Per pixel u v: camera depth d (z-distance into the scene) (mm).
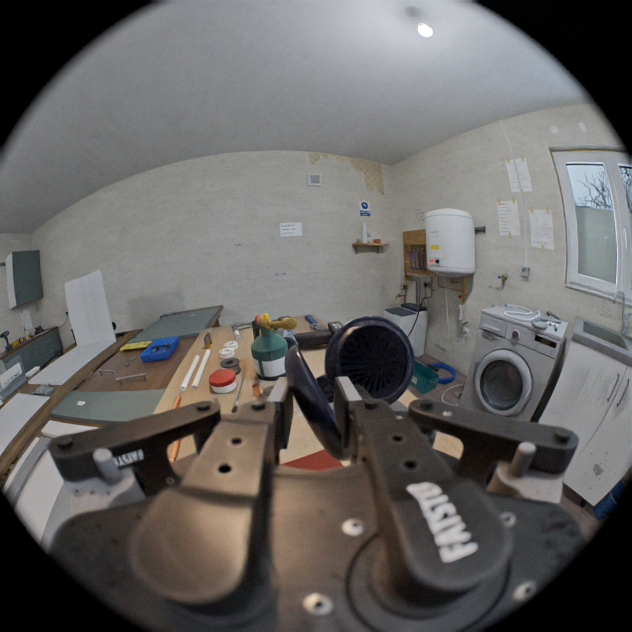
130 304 1734
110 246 1472
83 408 349
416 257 2244
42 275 1015
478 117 717
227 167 1698
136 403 455
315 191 2050
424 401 58
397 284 2665
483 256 1372
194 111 814
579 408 308
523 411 689
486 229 1263
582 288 498
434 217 1357
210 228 1845
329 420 76
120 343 1074
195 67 383
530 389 651
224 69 486
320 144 1723
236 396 436
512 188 862
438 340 2105
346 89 819
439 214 1306
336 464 255
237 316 2171
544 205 643
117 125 514
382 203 2307
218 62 409
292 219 2072
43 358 929
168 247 1748
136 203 1463
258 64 513
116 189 1292
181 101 644
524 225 879
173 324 1343
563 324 605
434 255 1466
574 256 536
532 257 893
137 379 620
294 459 277
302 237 2156
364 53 432
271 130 1366
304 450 296
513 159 714
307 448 300
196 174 1615
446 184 1518
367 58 473
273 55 453
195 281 1939
